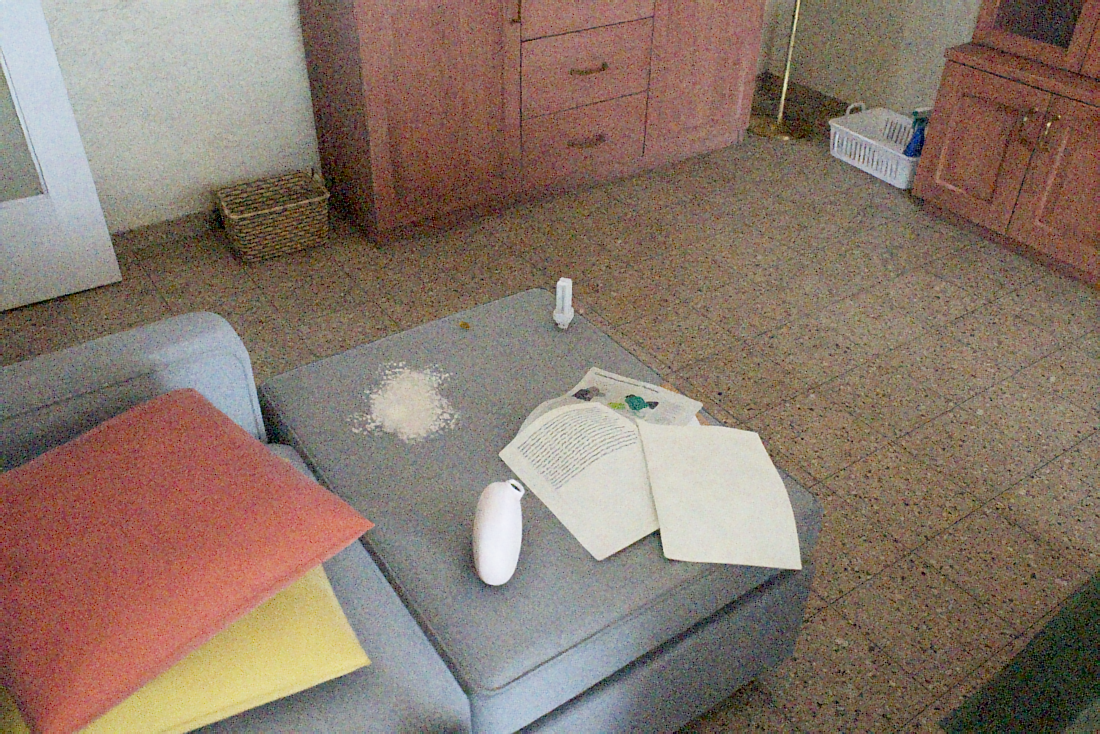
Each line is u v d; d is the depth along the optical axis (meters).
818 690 1.644
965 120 2.888
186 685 1.025
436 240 2.979
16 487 1.079
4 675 0.926
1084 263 2.721
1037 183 2.760
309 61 2.891
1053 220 2.760
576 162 3.190
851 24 3.709
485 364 1.679
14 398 1.301
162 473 1.090
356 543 1.348
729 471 1.449
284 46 2.865
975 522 1.987
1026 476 2.107
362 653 1.102
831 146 3.560
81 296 2.676
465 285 2.755
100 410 1.349
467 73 2.774
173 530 1.022
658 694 1.384
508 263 2.865
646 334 2.556
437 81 2.730
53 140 2.443
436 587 1.260
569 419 1.477
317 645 1.083
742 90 3.487
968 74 2.830
